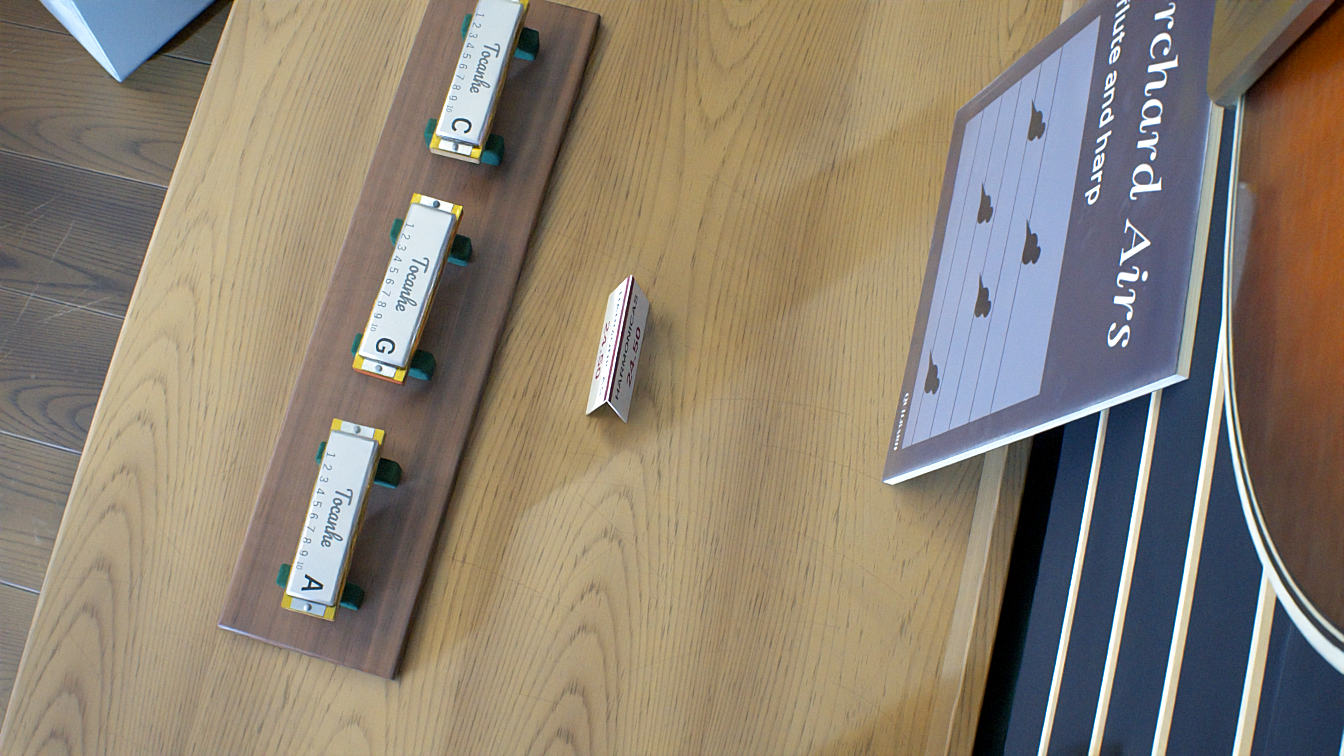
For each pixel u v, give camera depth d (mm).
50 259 1812
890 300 926
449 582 878
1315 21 250
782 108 954
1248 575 498
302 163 936
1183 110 664
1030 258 784
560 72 942
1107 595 652
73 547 875
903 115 956
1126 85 727
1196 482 573
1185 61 673
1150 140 687
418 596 865
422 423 887
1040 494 899
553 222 932
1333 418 211
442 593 876
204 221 925
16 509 1738
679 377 911
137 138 1852
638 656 871
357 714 858
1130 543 641
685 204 937
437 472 881
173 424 895
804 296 925
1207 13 664
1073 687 667
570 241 929
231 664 863
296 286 917
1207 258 622
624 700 865
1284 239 245
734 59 961
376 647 856
